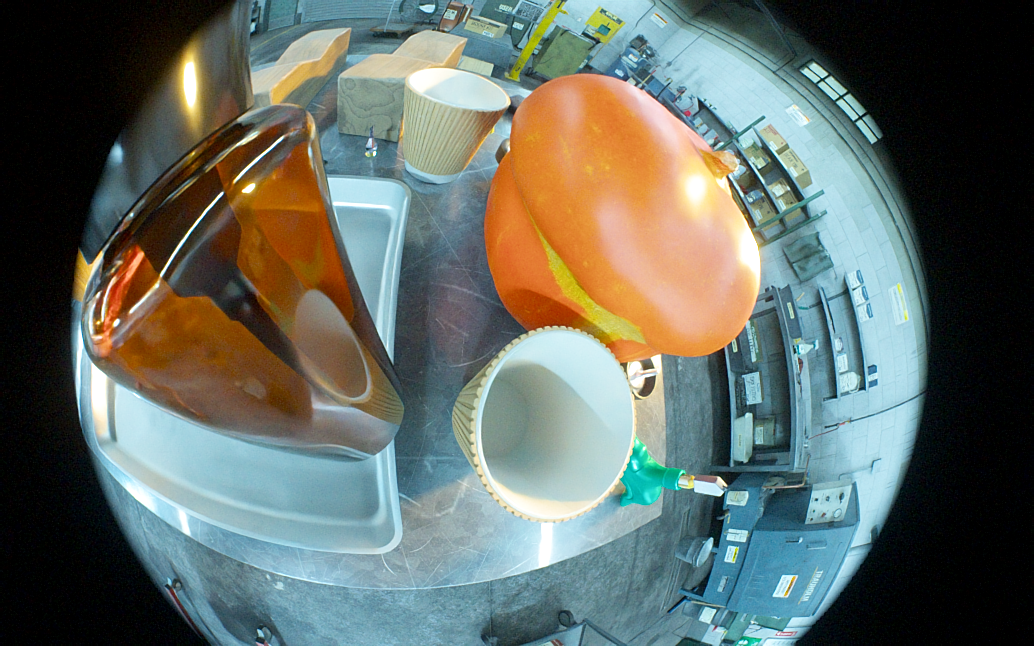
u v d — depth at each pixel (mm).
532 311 172
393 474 148
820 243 1060
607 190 93
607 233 102
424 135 190
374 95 188
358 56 286
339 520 144
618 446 140
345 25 1580
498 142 326
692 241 100
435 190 260
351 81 163
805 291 1340
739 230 106
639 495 207
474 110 165
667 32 1919
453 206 263
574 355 158
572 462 159
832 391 955
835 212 809
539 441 203
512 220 152
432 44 241
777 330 1670
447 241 249
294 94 167
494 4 1837
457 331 229
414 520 170
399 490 174
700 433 1696
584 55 1890
